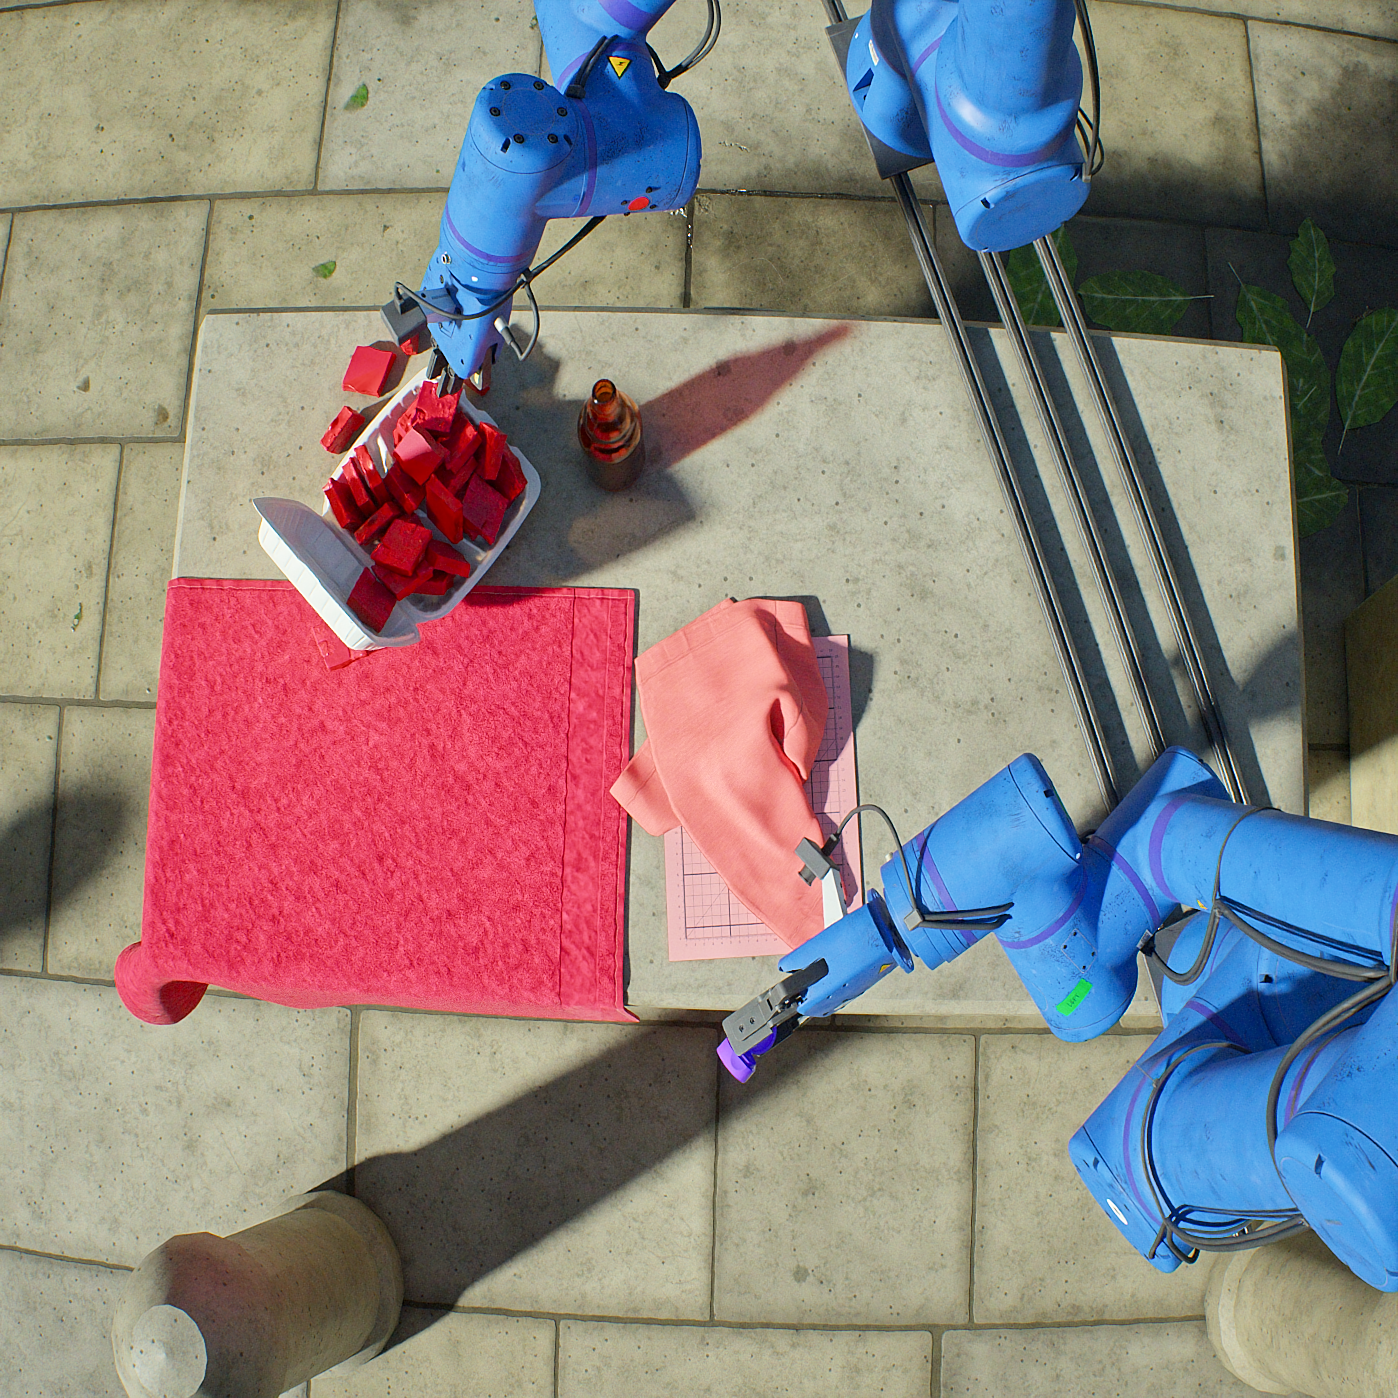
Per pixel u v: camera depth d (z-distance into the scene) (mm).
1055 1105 2508
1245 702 1807
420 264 2764
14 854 2580
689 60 1495
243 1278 1772
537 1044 2528
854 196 2785
